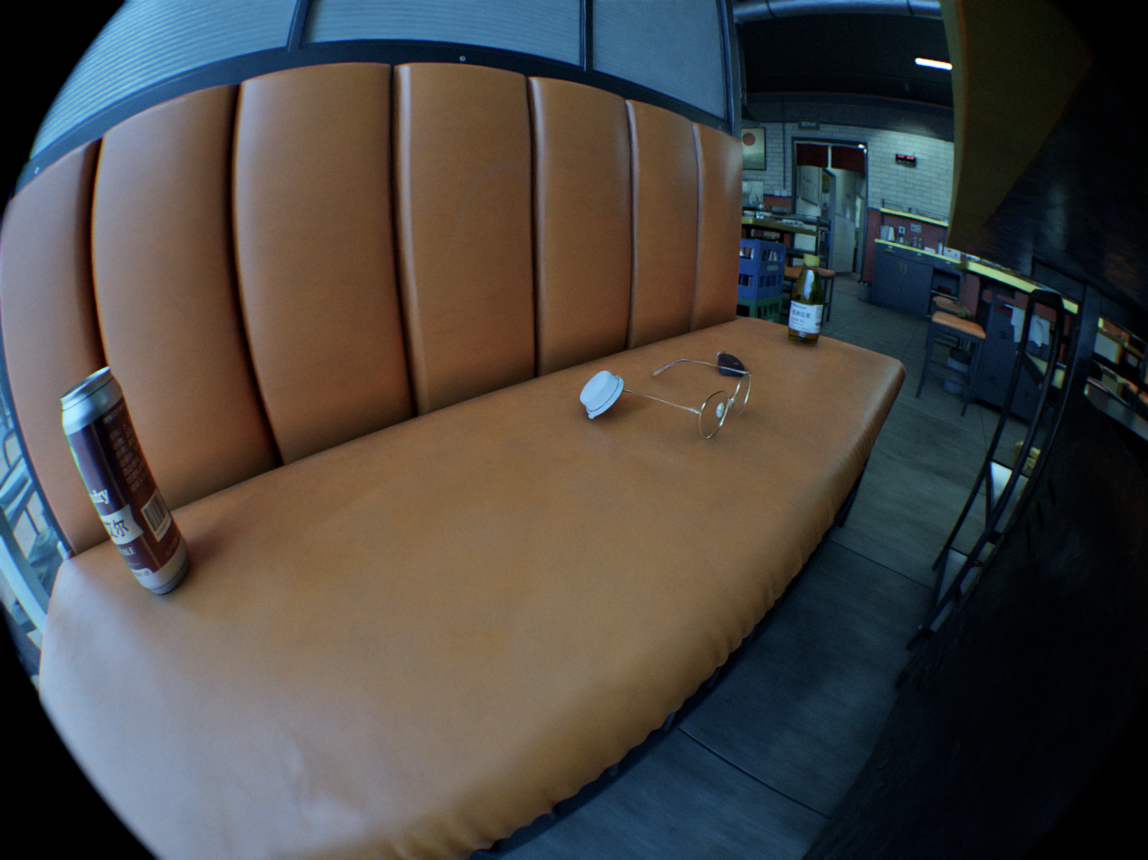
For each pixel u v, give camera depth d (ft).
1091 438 0.492
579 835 1.104
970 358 5.155
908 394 5.530
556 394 1.643
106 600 0.393
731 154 2.471
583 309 2.023
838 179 20.482
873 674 1.697
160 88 0.395
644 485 1.089
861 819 0.666
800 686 1.760
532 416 1.459
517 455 1.225
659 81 2.026
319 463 1.182
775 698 1.724
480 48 1.269
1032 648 0.446
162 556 0.523
